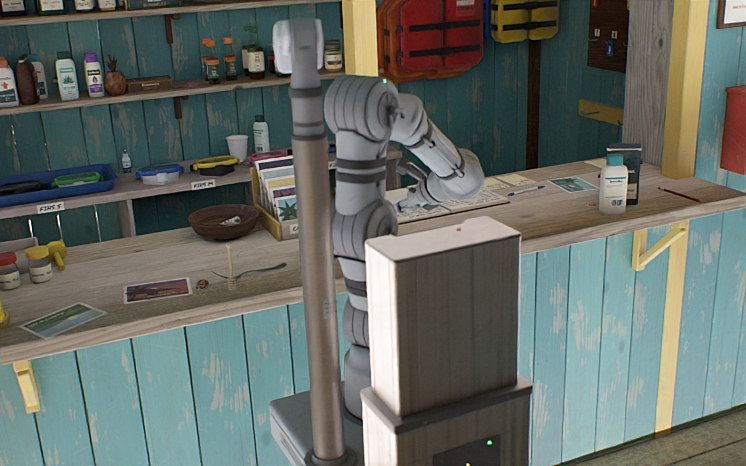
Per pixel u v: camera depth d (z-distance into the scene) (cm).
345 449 141.7
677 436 287.2
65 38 317.0
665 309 270.4
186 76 339.1
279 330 215.7
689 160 255.7
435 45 349.9
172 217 353.8
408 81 371.6
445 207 235.6
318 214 125.2
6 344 167.5
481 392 131.7
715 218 267.5
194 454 216.1
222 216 230.8
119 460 208.1
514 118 408.4
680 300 271.6
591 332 260.0
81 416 200.8
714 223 268.0
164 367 205.8
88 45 320.9
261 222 230.2
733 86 254.4
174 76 337.4
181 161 347.6
